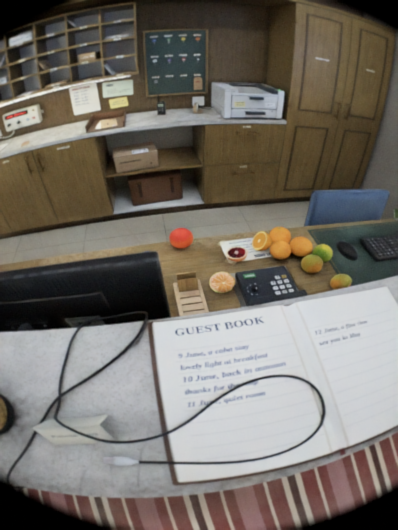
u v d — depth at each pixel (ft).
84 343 1.315
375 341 1.248
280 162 6.862
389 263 3.187
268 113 5.756
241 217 7.709
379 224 3.764
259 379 1.131
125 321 1.790
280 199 8.134
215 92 5.868
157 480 0.819
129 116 6.125
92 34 4.214
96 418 0.976
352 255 3.184
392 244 3.348
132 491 0.763
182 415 1.032
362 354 1.196
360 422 0.932
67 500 2.515
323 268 3.135
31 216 6.656
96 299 1.512
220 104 5.733
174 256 3.269
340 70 4.761
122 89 5.735
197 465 0.855
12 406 1.004
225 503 2.753
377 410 0.964
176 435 0.961
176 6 3.975
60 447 0.889
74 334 1.316
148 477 0.828
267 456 0.861
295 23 3.719
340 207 3.714
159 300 1.658
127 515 2.464
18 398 1.044
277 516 2.458
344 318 1.356
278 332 1.314
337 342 1.253
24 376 1.141
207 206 7.890
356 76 4.869
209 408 1.056
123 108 6.187
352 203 3.709
